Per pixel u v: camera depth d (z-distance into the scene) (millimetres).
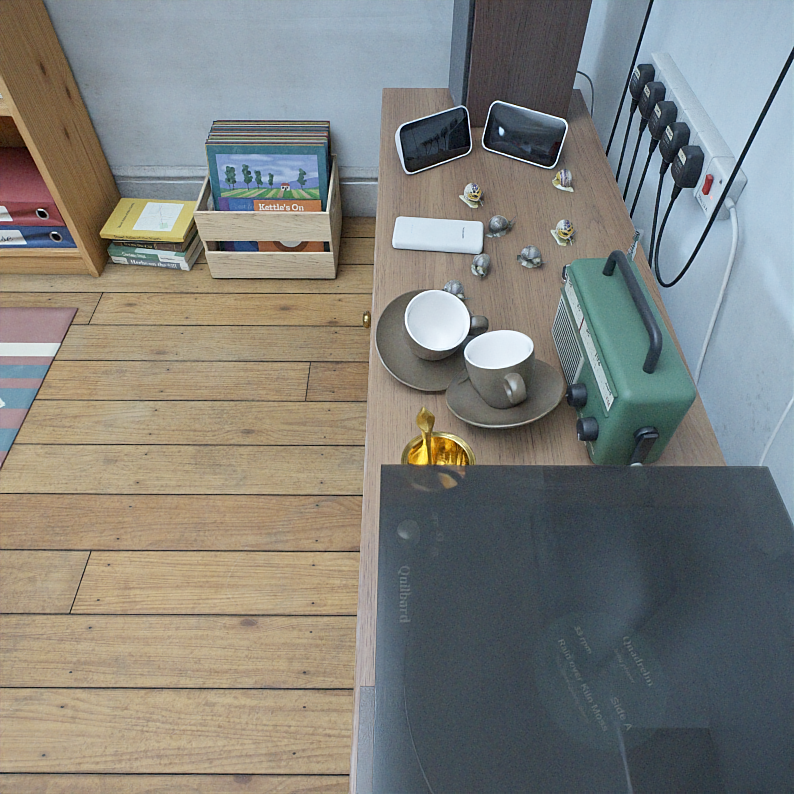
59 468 1349
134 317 1650
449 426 736
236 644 1115
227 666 1091
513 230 980
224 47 1570
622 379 609
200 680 1076
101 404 1462
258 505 1293
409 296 793
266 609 1155
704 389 880
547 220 997
